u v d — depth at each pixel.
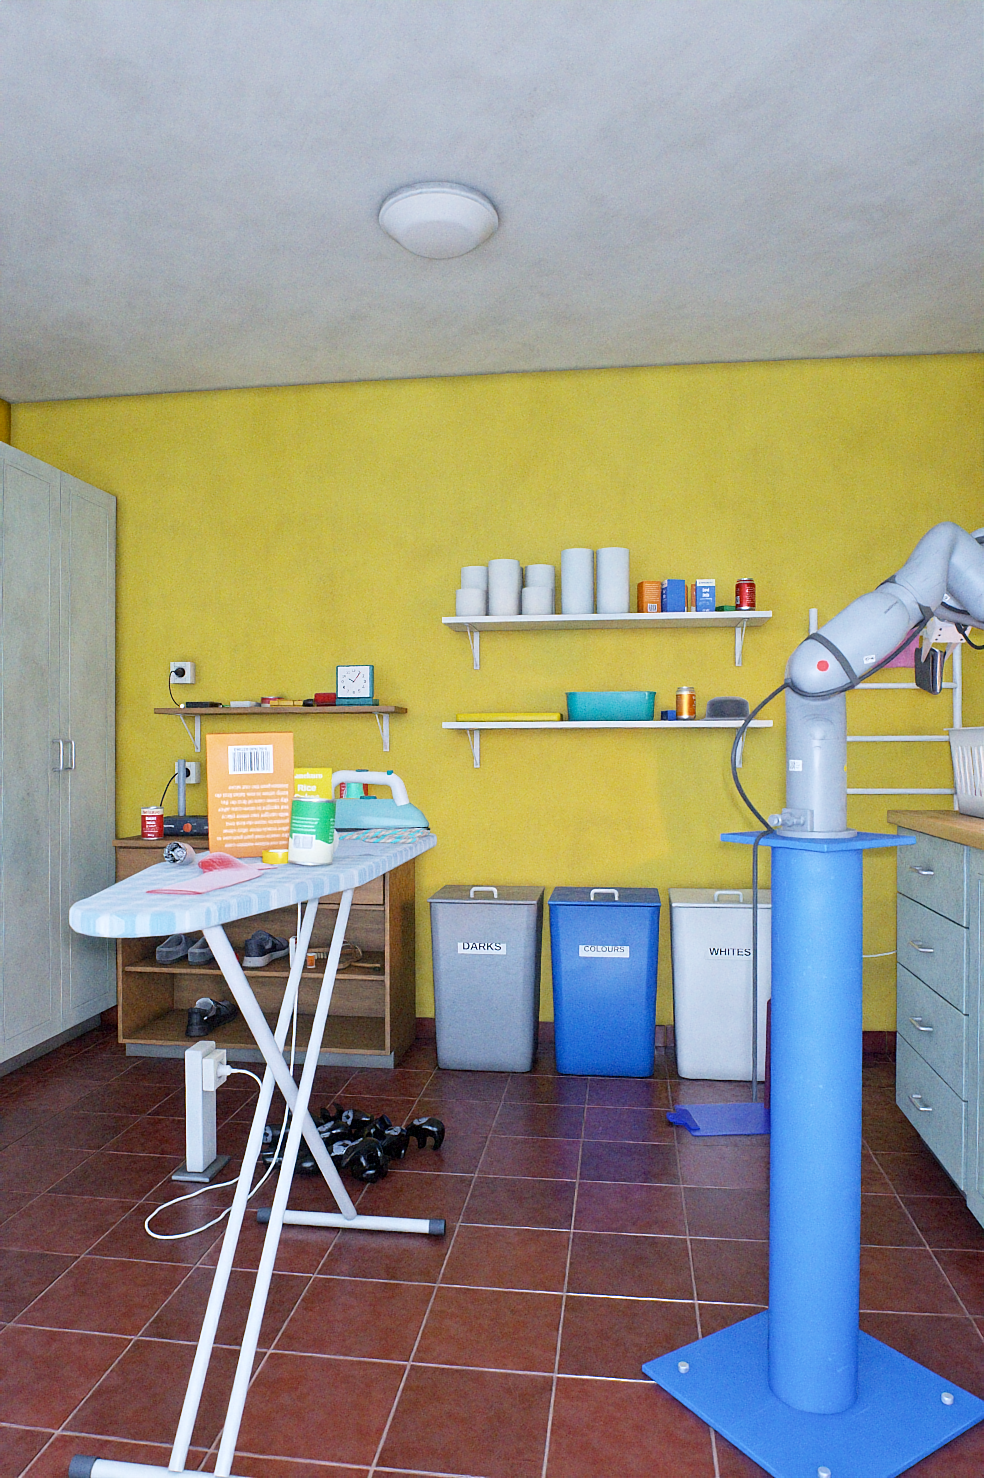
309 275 2.809
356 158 2.239
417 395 3.616
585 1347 1.717
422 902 3.604
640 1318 1.806
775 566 3.443
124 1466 1.376
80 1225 2.156
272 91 1.998
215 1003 3.477
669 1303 1.855
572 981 3.170
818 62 1.908
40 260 2.693
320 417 3.665
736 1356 1.665
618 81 1.973
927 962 2.354
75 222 2.498
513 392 3.569
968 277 2.805
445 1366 1.666
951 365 3.366
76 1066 3.252
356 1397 1.581
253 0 1.742
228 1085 3.080
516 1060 3.203
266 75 1.948
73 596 3.455
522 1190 2.345
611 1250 2.057
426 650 3.607
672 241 2.622
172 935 3.498
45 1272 1.956
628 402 3.514
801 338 3.253
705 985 3.114
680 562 3.487
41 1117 2.795
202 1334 1.481
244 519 3.702
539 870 3.548
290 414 3.681
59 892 3.362
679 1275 1.955
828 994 1.514
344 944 3.476
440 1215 2.218
